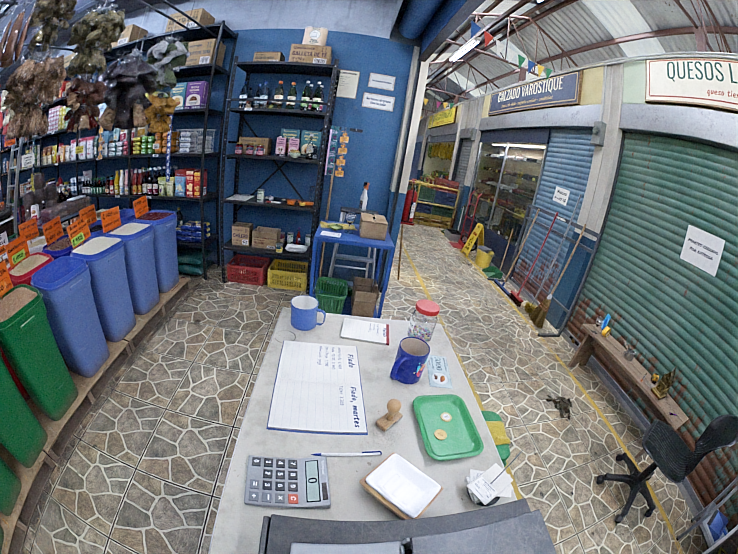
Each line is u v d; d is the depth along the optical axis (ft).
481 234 15.838
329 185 9.300
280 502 1.177
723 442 1.185
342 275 10.666
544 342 8.561
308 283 10.077
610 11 6.127
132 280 5.436
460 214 19.235
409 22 5.812
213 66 6.199
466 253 16.110
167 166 7.217
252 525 1.032
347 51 7.458
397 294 10.381
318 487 1.304
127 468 2.762
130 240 5.037
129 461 2.896
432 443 1.762
